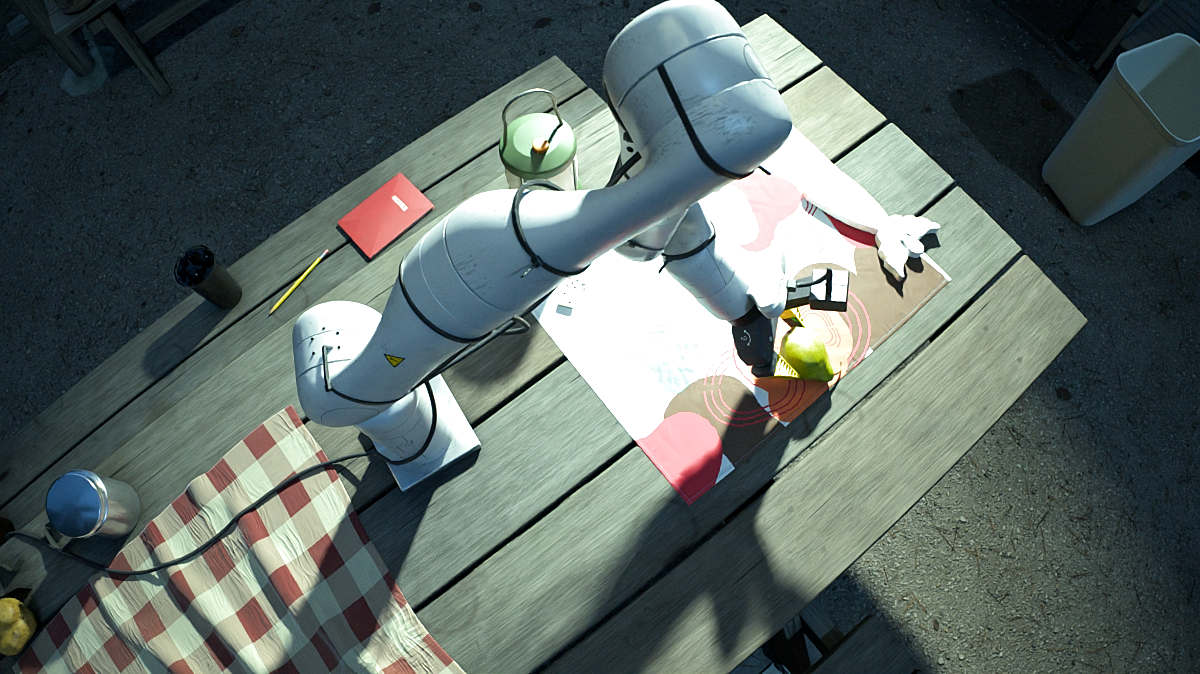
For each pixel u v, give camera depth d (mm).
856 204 1038
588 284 1015
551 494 914
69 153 2050
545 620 859
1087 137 1698
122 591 865
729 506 906
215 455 934
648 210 429
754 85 385
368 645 845
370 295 1016
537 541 893
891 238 1017
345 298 1015
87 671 822
